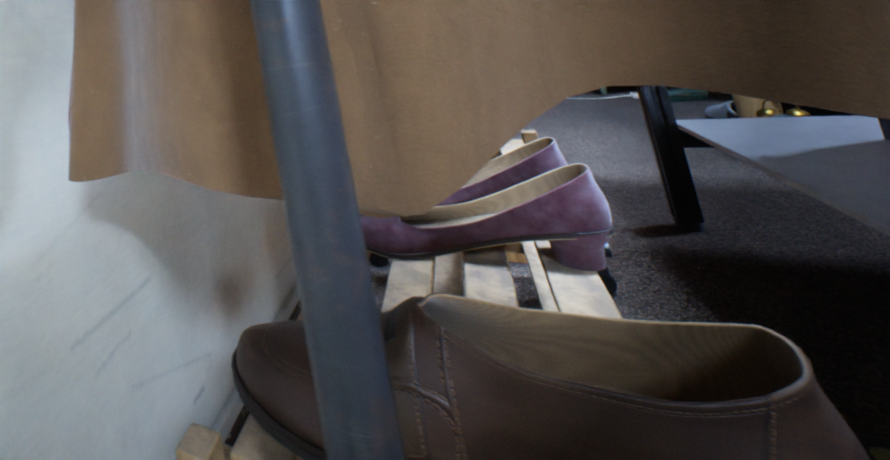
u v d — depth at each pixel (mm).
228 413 525
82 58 348
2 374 319
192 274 533
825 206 969
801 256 817
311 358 156
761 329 202
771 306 708
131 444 406
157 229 494
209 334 539
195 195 571
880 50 154
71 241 392
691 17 190
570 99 2306
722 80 184
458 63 208
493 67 212
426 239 449
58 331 364
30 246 357
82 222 407
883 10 154
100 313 404
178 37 253
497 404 222
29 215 362
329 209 150
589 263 392
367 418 142
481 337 276
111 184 447
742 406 178
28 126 377
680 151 959
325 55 161
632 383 236
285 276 754
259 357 299
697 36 189
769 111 1289
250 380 294
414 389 241
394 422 146
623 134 1637
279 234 766
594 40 215
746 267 809
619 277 833
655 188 1171
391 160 207
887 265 761
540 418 211
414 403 239
